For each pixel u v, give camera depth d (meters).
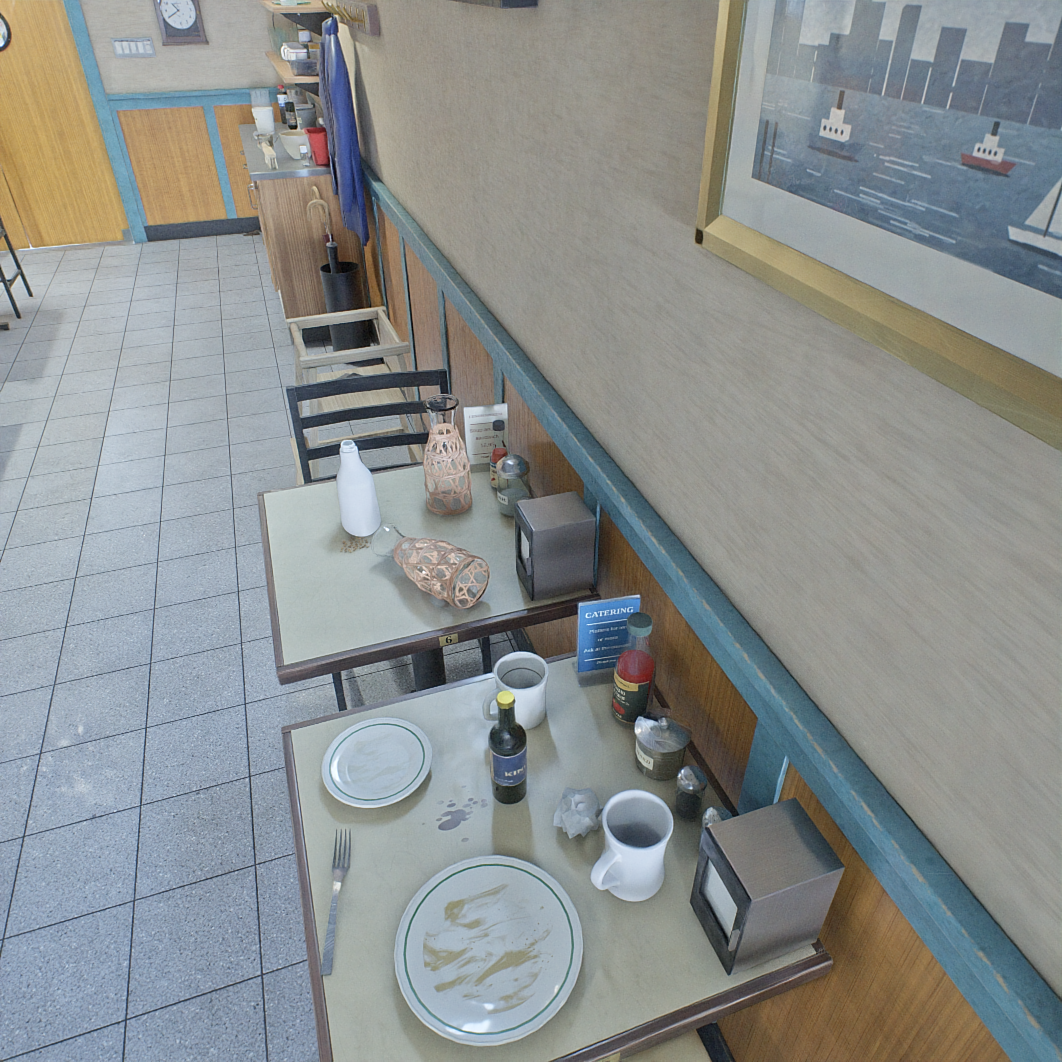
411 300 3.141
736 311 0.981
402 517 1.751
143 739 2.197
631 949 0.985
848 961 1.009
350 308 4.075
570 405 1.631
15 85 5.372
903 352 0.698
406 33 2.372
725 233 0.930
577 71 1.283
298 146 4.104
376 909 1.028
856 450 0.820
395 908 1.029
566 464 1.696
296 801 1.161
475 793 1.170
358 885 1.055
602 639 1.322
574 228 1.425
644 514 1.318
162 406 3.840
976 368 0.629
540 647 2.237
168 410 3.806
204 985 1.669
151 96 5.577
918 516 0.754
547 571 1.484
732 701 1.174
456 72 1.947
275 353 4.354
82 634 2.541
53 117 5.535
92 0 5.223
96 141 5.691
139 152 5.758
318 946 0.992
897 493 0.775
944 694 0.768
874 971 0.957
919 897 0.801
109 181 5.849
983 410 0.660
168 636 2.532
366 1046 0.898
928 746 0.804
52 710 2.283
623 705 1.239
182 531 2.998
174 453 3.473
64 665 2.429
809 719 0.961
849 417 0.820
